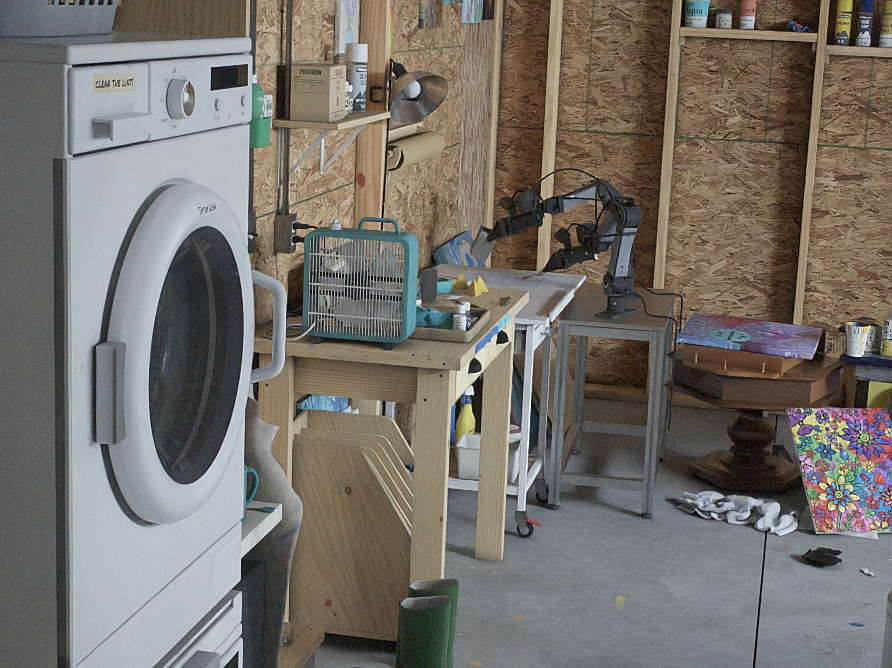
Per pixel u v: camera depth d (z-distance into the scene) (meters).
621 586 5.157
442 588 4.035
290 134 4.592
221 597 2.430
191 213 2.046
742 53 7.284
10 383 1.865
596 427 6.586
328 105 4.405
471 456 5.607
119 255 1.973
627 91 7.426
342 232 4.259
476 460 5.608
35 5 1.930
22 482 1.886
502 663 4.520
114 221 1.929
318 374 4.383
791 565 5.420
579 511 5.897
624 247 5.810
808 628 4.873
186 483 2.128
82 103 1.808
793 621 4.923
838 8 7.071
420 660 3.943
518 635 4.724
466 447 5.598
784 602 5.078
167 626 2.220
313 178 4.844
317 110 4.412
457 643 4.647
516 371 6.905
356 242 4.300
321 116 4.414
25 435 1.874
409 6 5.815
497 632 4.740
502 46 7.511
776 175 7.353
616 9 7.367
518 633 4.739
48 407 1.861
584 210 7.574
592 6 7.388
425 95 5.241
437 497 4.336
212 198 2.120
